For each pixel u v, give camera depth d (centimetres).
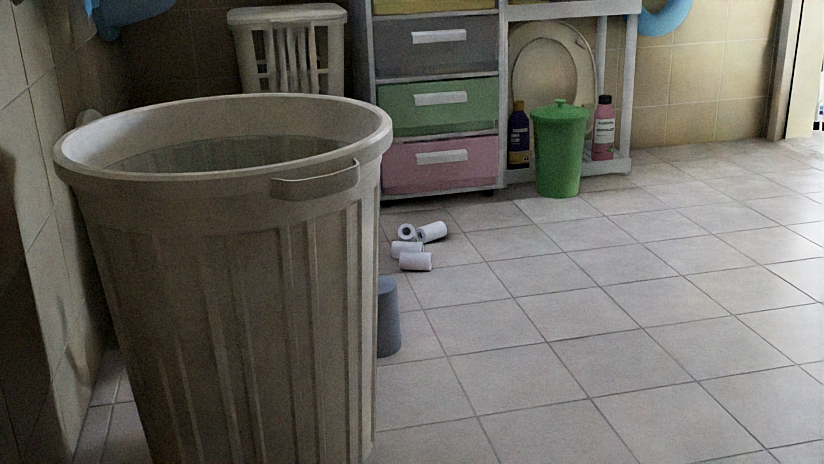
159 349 101.8
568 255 199.5
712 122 287.5
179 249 93.9
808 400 137.4
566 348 156.9
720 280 182.9
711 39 275.9
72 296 141.6
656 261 194.0
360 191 102.4
